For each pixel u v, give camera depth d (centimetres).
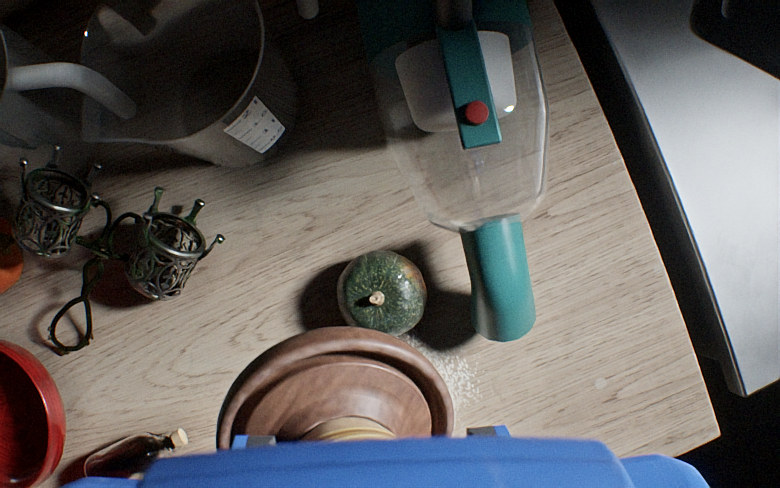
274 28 61.9
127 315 61.5
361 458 8.2
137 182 61.9
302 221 61.2
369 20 51.3
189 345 61.3
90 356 61.6
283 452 8.4
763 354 57.5
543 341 60.2
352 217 61.1
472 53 47.5
